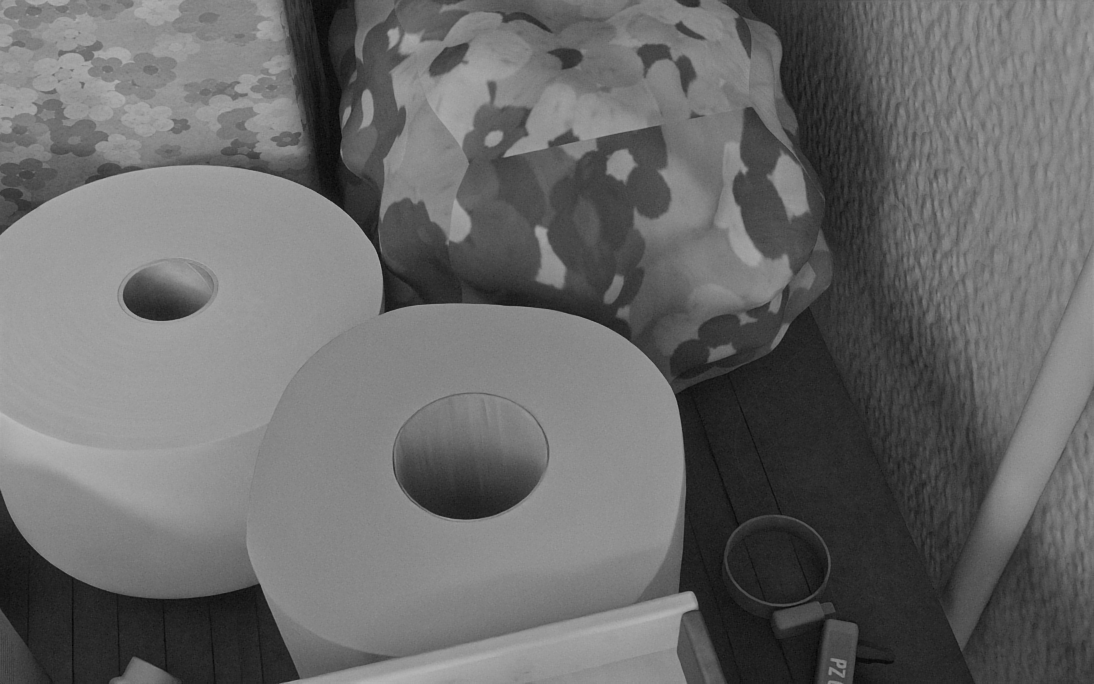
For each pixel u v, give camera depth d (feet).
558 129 1.285
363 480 1.122
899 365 1.719
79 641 1.399
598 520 1.084
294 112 1.546
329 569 1.068
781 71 1.949
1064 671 1.379
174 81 1.488
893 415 1.777
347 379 1.193
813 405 1.564
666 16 1.357
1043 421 1.212
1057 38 1.180
